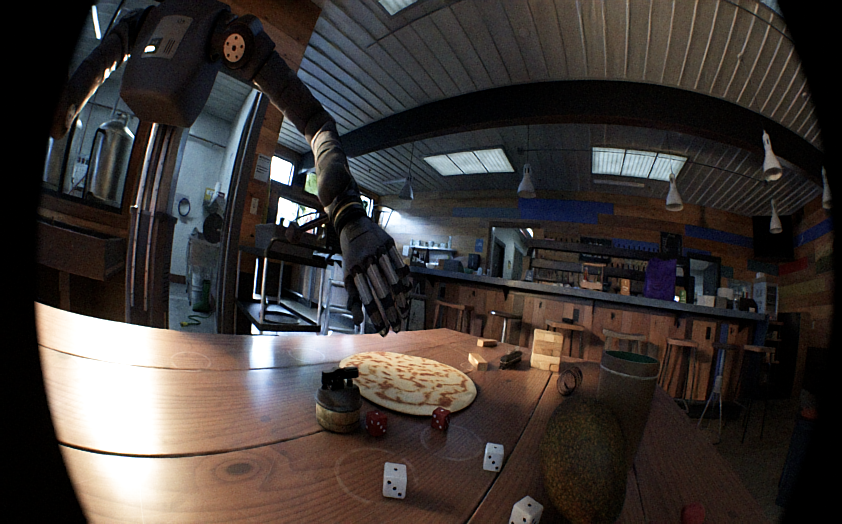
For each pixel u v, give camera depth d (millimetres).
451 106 3566
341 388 250
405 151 5478
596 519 113
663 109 1892
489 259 6531
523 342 2966
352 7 2126
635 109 2115
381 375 388
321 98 3858
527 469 212
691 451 167
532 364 608
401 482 161
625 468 121
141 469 56
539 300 2911
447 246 6996
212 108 3618
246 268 1887
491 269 6718
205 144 3836
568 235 5452
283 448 174
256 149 1844
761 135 900
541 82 2815
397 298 356
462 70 3022
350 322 4683
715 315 1593
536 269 5814
